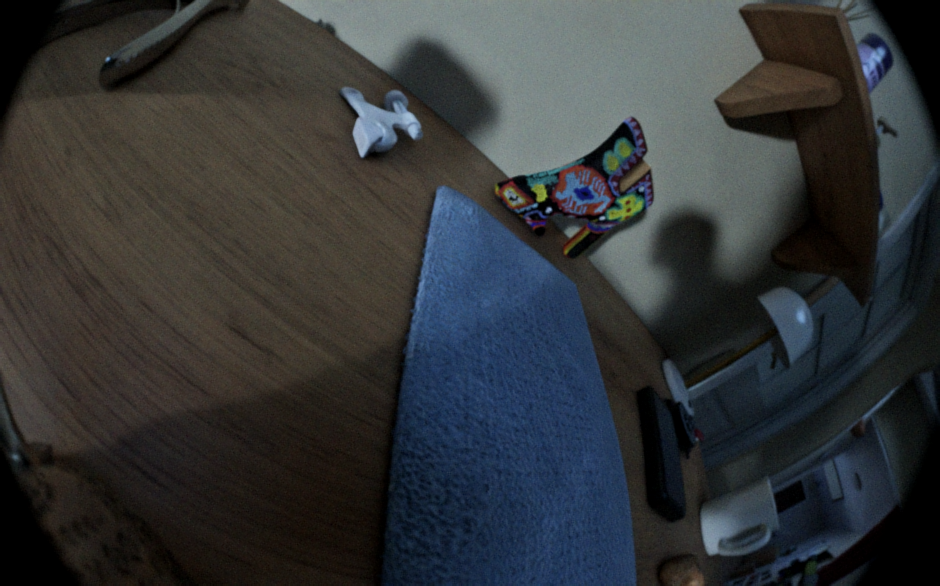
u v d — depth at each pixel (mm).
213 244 79
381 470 81
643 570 126
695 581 123
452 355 118
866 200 146
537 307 191
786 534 3319
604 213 275
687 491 249
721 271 410
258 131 116
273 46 163
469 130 337
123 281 51
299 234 107
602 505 123
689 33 218
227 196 90
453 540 71
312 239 111
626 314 409
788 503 3888
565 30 250
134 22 67
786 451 843
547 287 217
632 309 480
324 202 125
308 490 63
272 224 100
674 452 224
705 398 801
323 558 53
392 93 217
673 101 276
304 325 90
